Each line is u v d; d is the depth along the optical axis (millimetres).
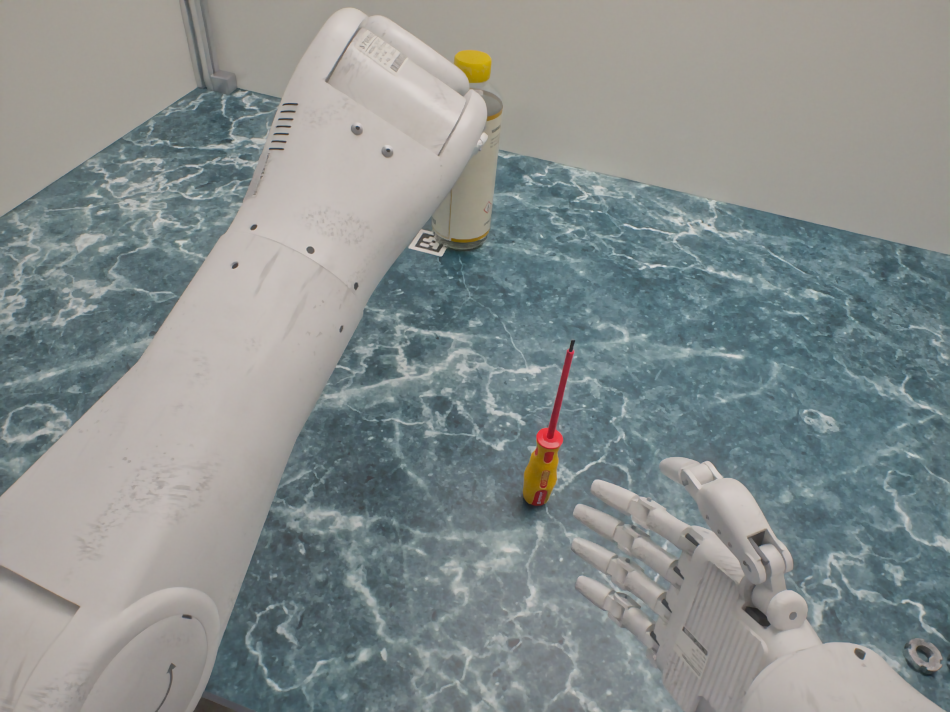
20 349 728
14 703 236
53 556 259
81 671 237
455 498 641
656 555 402
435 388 735
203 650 295
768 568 307
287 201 332
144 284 814
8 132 859
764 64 903
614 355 792
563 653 548
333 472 651
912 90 870
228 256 322
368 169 346
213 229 899
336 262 333
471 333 799
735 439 717
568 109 1025
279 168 338
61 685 233
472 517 628
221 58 1153
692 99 960
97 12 936
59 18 883
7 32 822
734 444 713
